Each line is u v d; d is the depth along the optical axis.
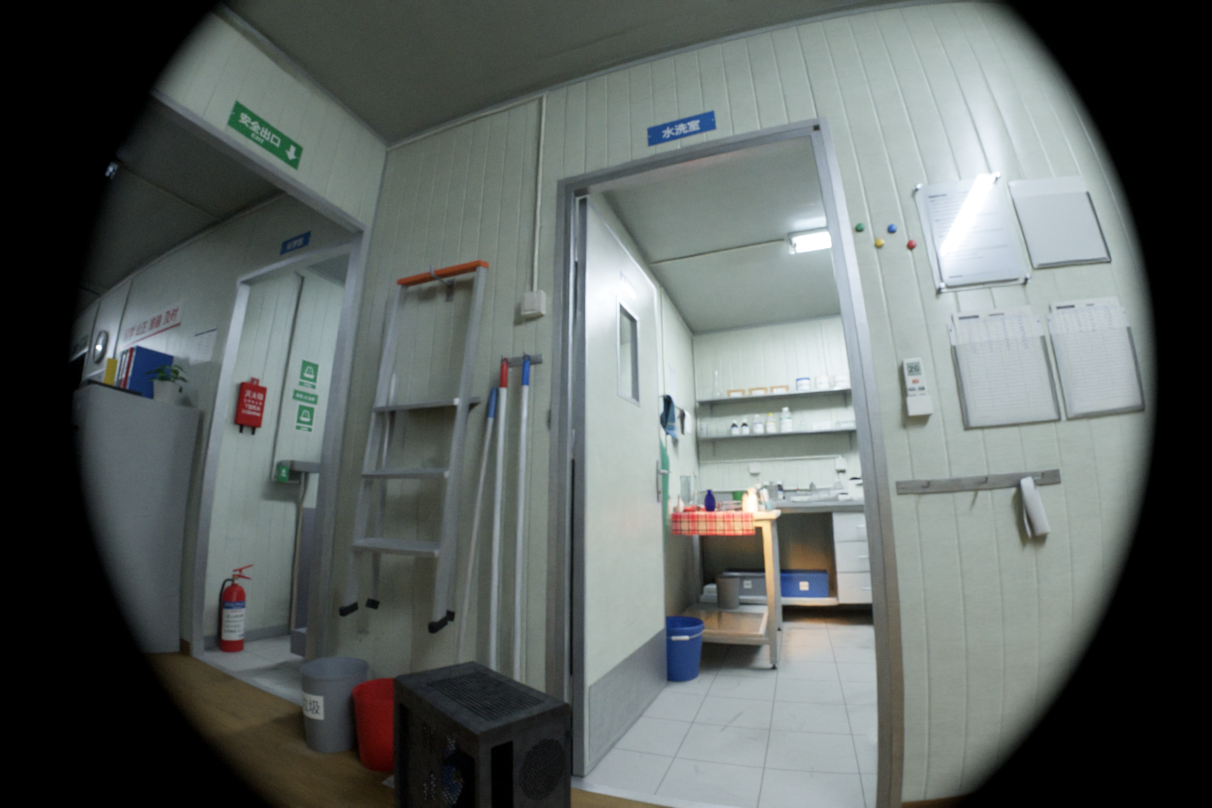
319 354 3.246
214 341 2.555
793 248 3.070
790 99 1.575
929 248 1.300
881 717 1.079
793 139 1.542
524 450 1.575
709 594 3.525
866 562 3.114
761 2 1.585
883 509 1.197
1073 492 1.034
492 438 1.685
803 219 2.746
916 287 1.294
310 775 1.230
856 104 1.483
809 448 3.983
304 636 2.114
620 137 1.798
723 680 2.218
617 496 1.846
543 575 1.496
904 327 1.283
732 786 1.294
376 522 1.666
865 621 3.177
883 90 1.460
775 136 1.562
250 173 2.469
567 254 1.755
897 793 1.010
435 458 1.756
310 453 3.103
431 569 1.651
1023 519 1.069
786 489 3.954
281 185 1.793
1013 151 1.265
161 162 2.257
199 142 2.173
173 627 2.091
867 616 3.315
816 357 4.135
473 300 1.738
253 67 1.617
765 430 4.148
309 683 1.435
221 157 2.311
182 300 2.857
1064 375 1.095
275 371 2.914
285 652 2.405
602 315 1.894
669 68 1.797
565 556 1.483
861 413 1.274
